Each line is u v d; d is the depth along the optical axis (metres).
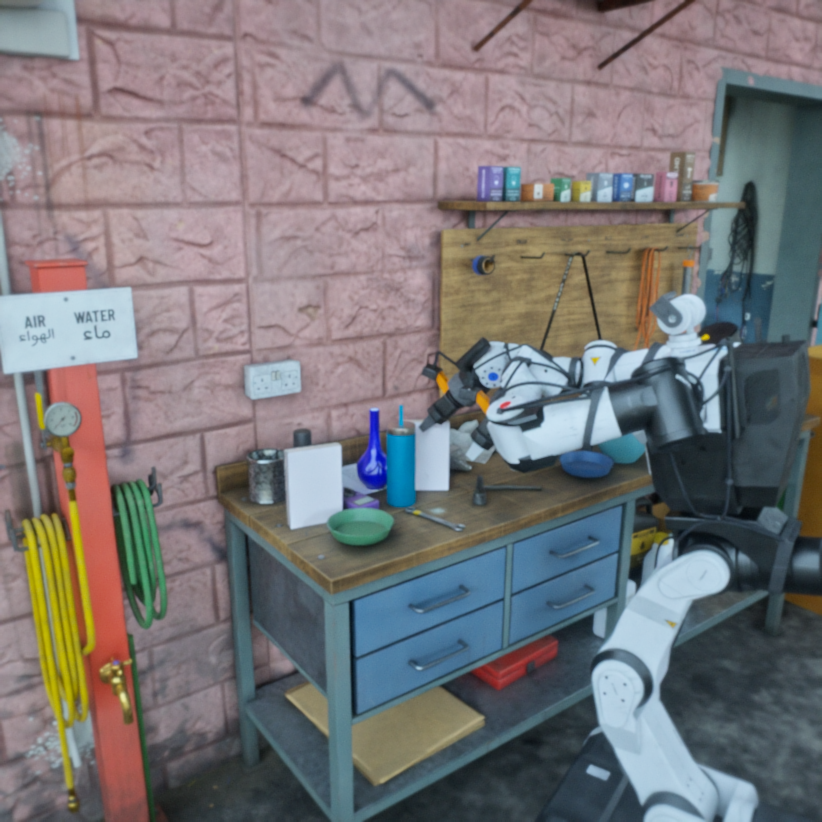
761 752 2.274
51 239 1.633
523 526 1.841
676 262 2.895
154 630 1.995
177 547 1.988
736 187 3.981
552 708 2.134
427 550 1.667
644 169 2.741
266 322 1.981
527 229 2.396
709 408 1.351
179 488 1.945
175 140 1.749
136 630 1.963
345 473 2.114
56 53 1.531
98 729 1.751
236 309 1.927
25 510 1.725
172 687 2.070
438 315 2.325
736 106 3.907
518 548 1.882
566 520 1.968
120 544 1.780
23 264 1.614
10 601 1.750
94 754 1.976
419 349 2.312
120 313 1.562
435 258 2.271
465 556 1.772
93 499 1.619
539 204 2.149
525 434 1.343
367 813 1.780
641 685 1.613
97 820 2.020
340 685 1.631
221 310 1.907
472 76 2.199
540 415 1.338
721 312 4.169
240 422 2.011
